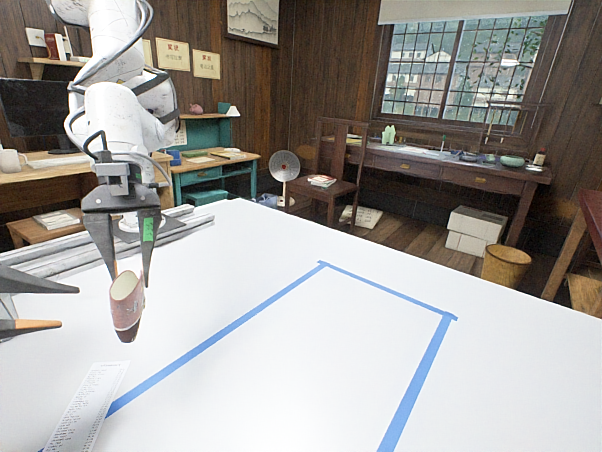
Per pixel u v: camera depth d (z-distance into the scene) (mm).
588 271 2552
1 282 332
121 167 412
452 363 583
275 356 571
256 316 668
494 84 2698
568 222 2629
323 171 3904
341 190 2548
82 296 691
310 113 3779
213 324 637
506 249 2236
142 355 554
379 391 518
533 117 2553
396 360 581
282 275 822
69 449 407
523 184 2140
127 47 530
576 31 2292
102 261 808
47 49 1883
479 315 721
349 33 3246
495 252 2258
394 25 3066
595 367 597
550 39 2404
